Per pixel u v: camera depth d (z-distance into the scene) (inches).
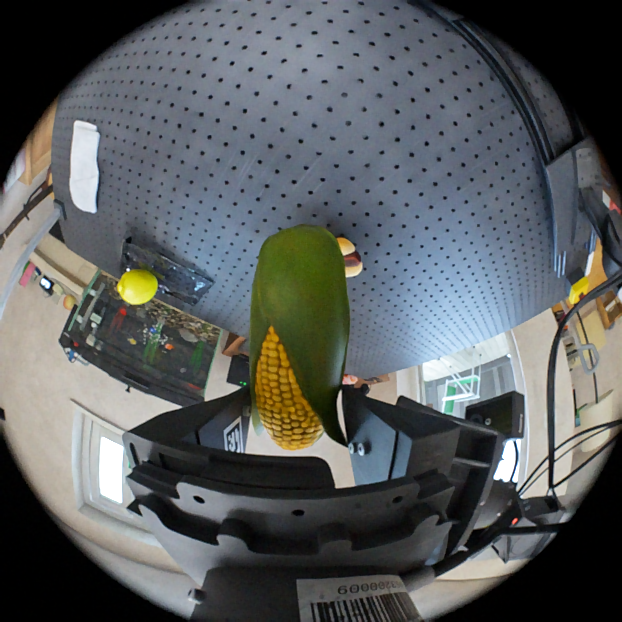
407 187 8.30
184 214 10.58
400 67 3.25
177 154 7.15
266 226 11.38
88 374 21.87
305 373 3.69
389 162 7.42
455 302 15.03
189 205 10.05
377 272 13.60
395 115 5.39
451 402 103.05
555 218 4.77
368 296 15.86
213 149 7.27
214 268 14.76
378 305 16.88
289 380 3.74
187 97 4.50
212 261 14.13
